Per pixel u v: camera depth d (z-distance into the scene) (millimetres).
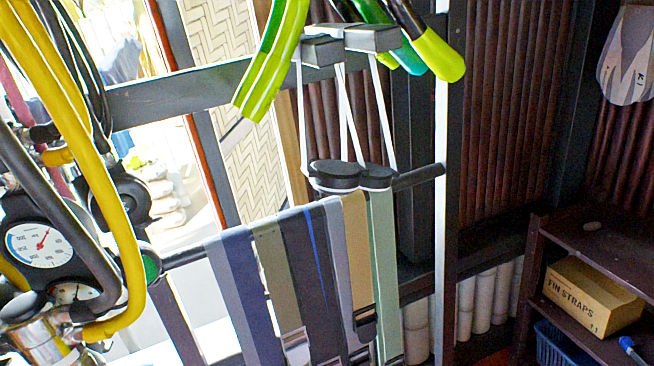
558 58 1339
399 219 1421
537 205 1607
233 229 768
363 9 517
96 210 491
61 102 230
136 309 317
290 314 889
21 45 214
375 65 565
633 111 1315
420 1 1008
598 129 1444
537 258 1482
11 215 310
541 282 1630
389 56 627
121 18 2649
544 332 1669
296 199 1243
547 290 1551
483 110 1319
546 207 1600
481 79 1258
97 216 495
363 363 1060
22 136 361
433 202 1409
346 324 977
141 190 508
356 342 1022
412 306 1542
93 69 527
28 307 316
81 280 347
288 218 785
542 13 1238
